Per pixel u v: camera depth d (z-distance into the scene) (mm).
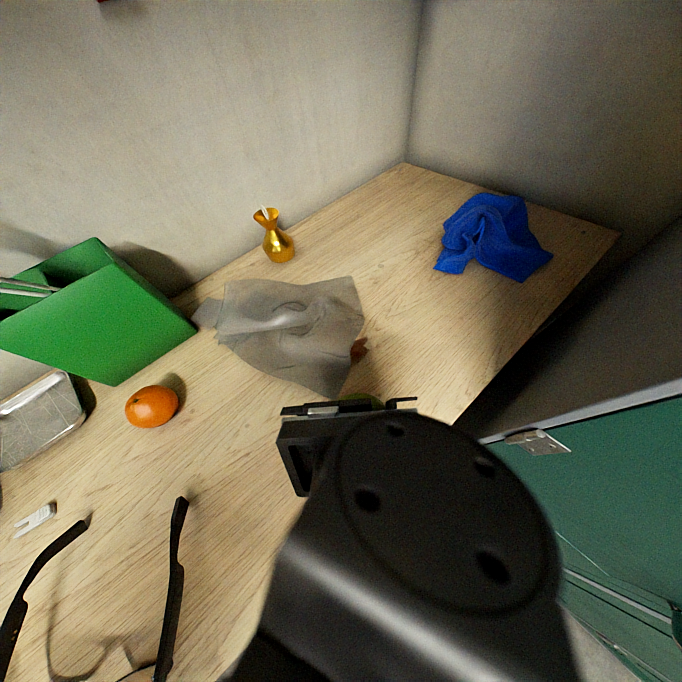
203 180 383
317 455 170
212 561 257
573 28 339
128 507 290
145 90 287
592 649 756
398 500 61
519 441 243
